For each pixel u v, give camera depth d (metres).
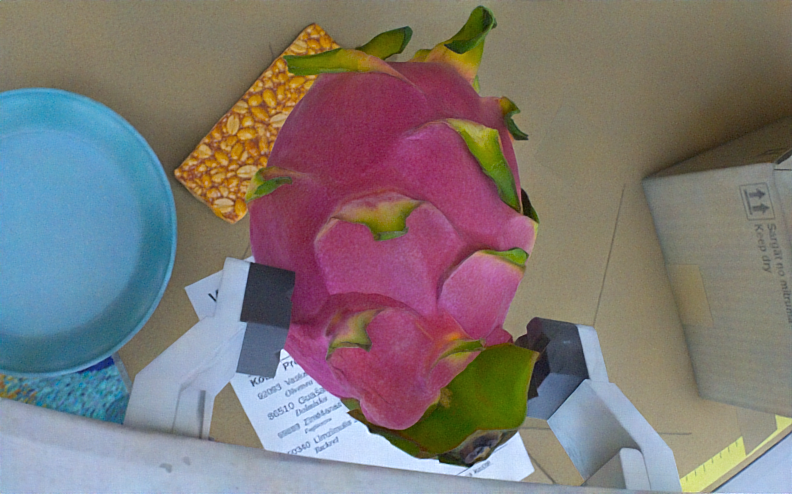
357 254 0.145
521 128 0.447
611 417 0.137
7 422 0.089
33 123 0.332
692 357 0.494
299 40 0.380
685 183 0.441
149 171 0.346
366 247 0.145
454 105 0.171
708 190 0.424
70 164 0.342
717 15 0.519
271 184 0.153
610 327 0.471
